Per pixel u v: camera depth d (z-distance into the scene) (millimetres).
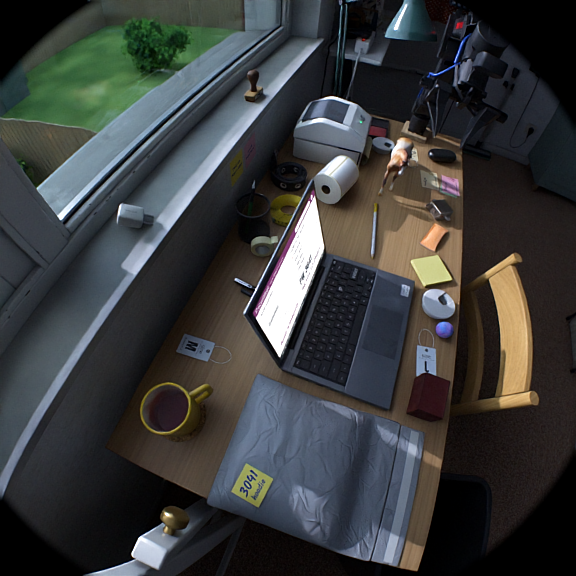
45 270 449
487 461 1133
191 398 483
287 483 452
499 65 377
